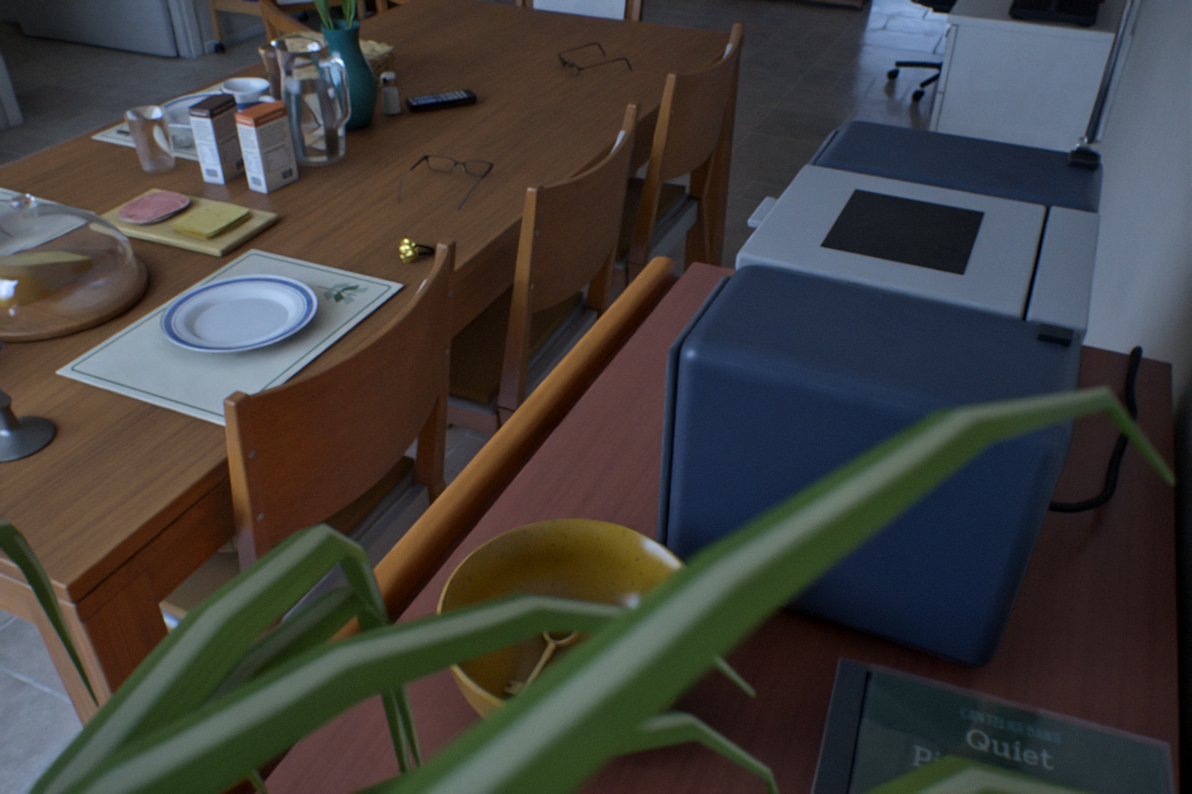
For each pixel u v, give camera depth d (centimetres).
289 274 152.8
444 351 146.5
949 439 11.8
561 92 224.6
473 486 65.5
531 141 200.0
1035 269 58.7
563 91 225.2
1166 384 75.4
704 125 217.3
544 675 9.9
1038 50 261.5
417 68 238.2
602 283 204.4
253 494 114.5
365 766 48.2
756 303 51.8
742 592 10.0
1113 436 70.1
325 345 136.3
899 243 57.9
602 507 63.6
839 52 511.6
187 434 120.6
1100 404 13.7
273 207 173.7
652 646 9.7
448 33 262.8
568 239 165.5
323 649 15.6
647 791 47.2
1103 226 189.1
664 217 245.6
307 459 119.0
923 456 11.6
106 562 104.0
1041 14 257.8
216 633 20.9
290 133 178.7
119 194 177.8
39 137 407.9
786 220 60.4
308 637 23.1
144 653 113.3
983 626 49.9
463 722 50.3
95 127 417.7
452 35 261.3
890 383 46.0
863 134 71.9
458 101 215.3
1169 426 71.1
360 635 16.1
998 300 52.7
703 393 49.7
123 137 199.0
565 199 158.8
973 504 46.4
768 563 10.2
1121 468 67.2
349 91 197.1
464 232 166.2
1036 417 12.8
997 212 61.6
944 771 18.4
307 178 184.1
